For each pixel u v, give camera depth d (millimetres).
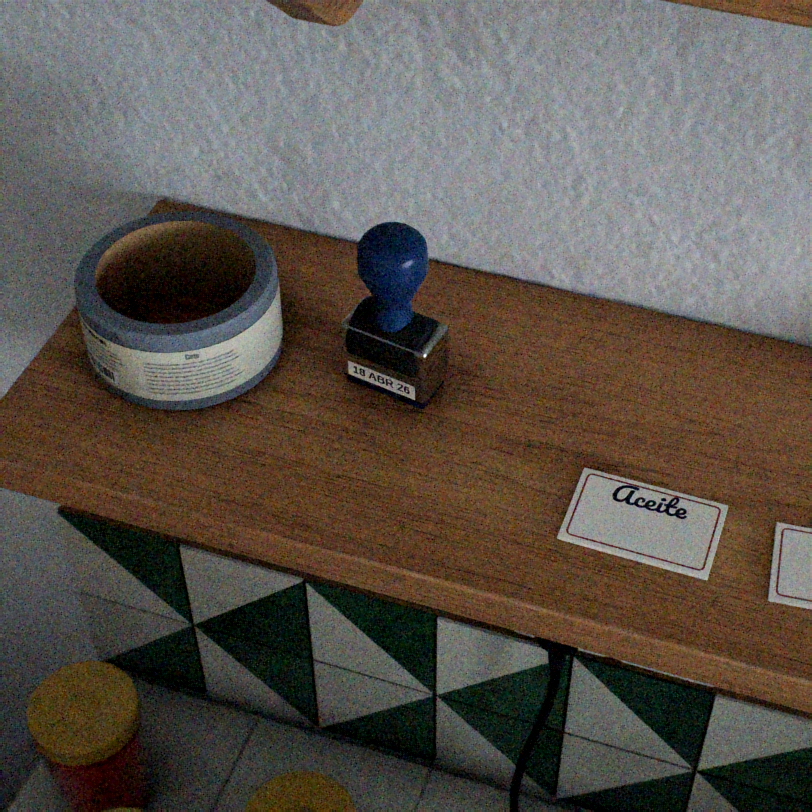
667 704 1002
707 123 683
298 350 738
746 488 679
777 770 1014
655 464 689
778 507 672
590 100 695
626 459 690
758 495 676
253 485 672
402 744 1150
